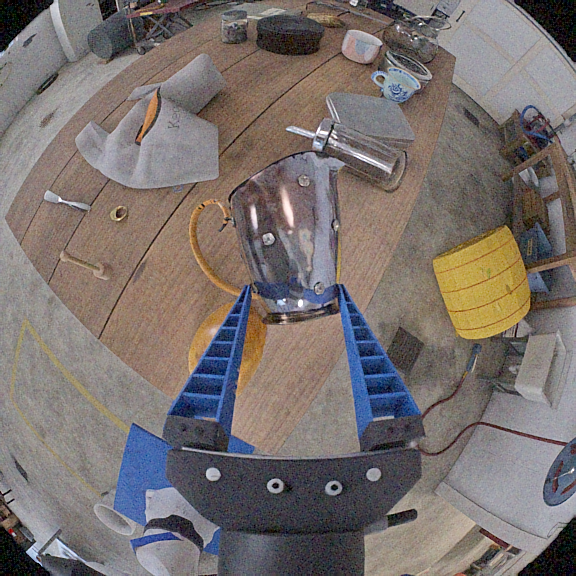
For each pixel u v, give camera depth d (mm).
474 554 1036
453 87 1686
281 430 314
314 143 306
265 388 319
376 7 1720
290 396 321
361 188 369
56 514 724
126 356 302
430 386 1233
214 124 358
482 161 1530
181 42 386
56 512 734
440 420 1216
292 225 169
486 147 1580
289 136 368
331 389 1176
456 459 1197
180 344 314
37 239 299
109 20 735
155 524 266
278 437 312
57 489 825
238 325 161
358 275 351
